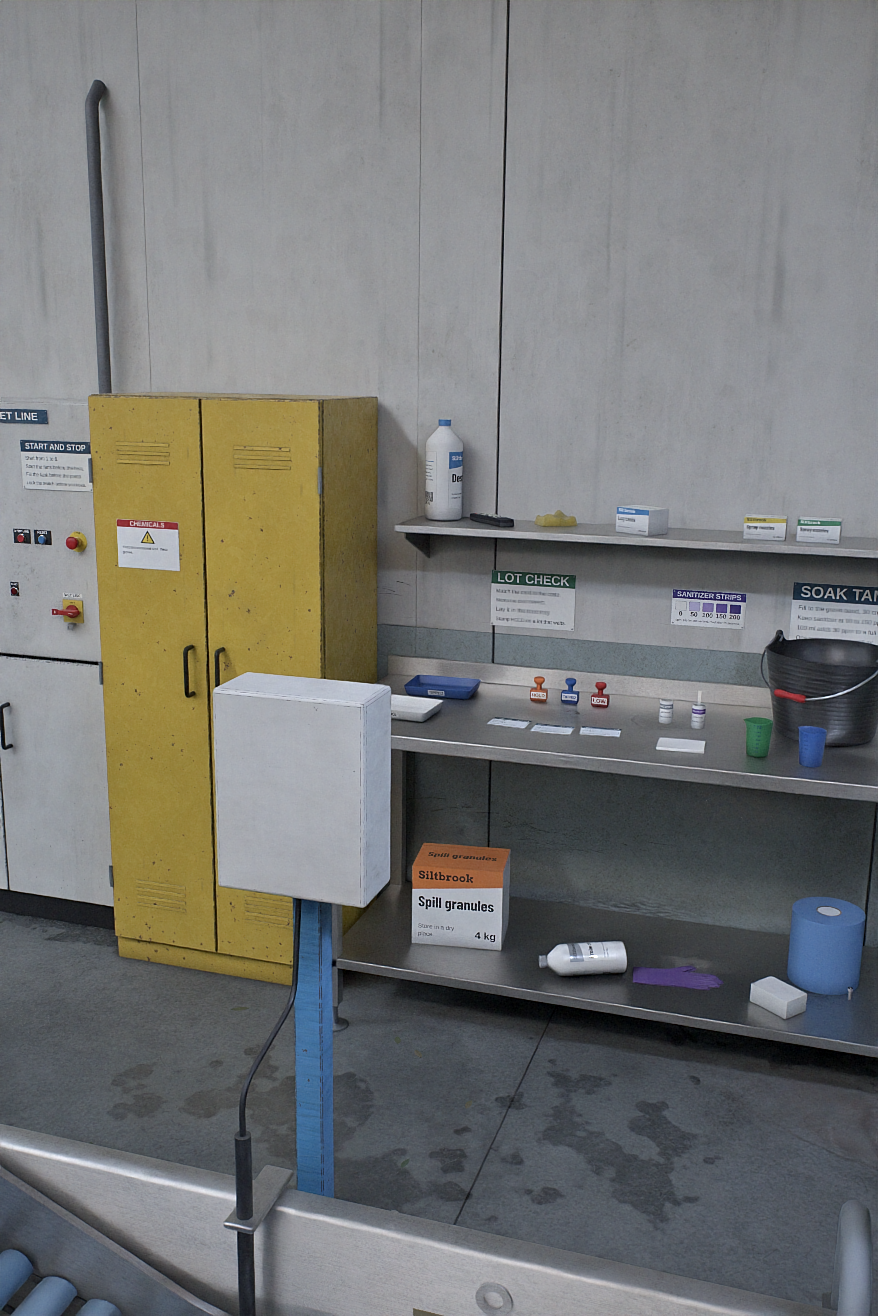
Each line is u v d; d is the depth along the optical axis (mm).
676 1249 2698
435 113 3548
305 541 3456
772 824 3700
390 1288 1508
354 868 1511
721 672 3648
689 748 3178
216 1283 1589
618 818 3842
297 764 1504
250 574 3530
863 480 3415
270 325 3836
